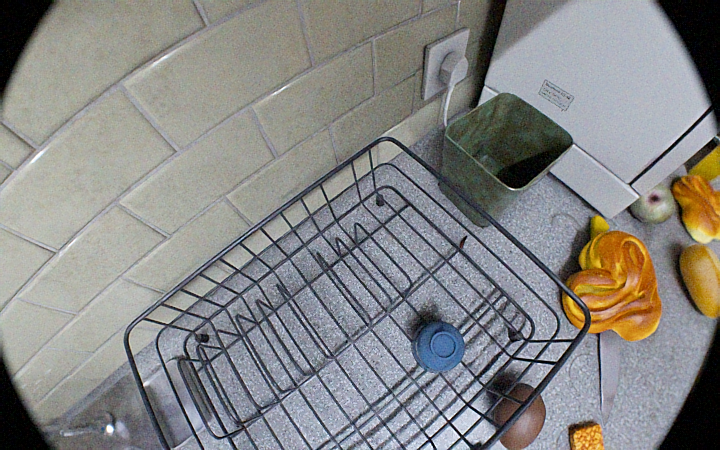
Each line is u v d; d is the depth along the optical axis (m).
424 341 0.290
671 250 0.341
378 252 0.405
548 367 0.306
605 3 0.204
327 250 0.416
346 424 0.308
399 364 0.313
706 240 0.323
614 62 0.237
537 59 0.316
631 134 0.268
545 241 0.381
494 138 0.431
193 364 0.358
